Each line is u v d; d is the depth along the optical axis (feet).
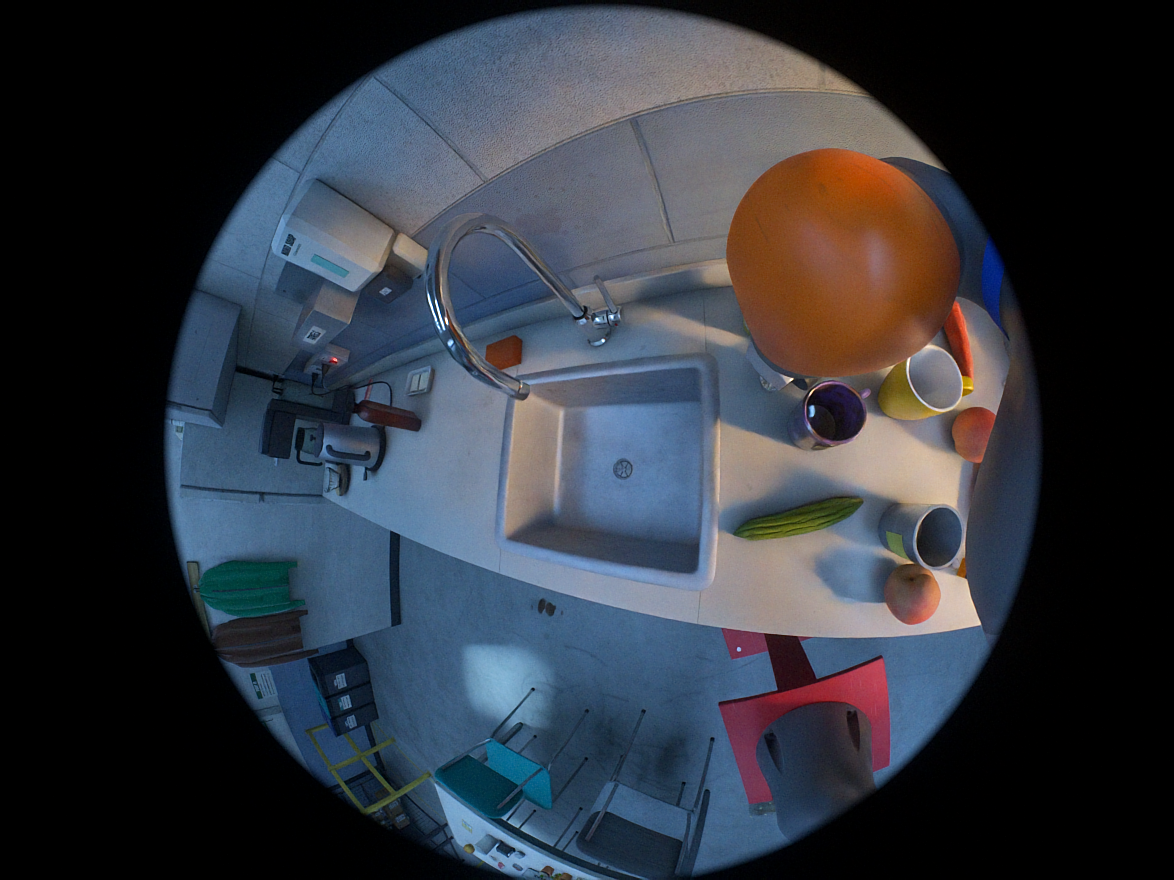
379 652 7.472
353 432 2.470
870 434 1.056
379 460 2.695
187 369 0.882
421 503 2.304
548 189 0.964
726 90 0.490
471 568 5.856
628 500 2.152
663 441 2.104
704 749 3.315
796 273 0.290
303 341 1.468
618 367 1.652
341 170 0.655
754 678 3.310
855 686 1.036
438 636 6.121
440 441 2.290
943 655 2.046
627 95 0.562
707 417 1.396
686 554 1.666
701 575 1.294
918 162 0.199
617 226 1.164
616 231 1.196
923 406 0.726
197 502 2.499
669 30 0.318
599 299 1.681
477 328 2.079
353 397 3.388
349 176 0.702
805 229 0.251
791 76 0.367
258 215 0.639
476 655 5.504
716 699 3.460
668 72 0.465
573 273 1.523
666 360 1.532
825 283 0.267
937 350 0.704
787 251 0.284
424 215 1.033
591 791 3.853
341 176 0.684
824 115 0.456
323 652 7.237
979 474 0.178
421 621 6.480
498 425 2.006
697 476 1.960
